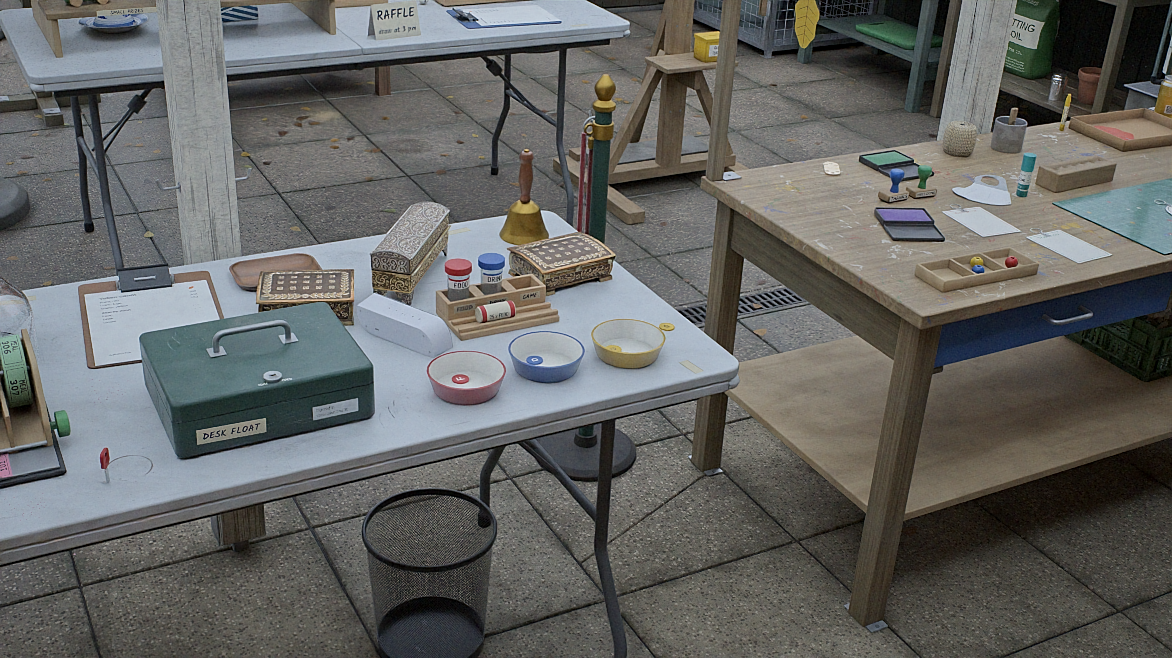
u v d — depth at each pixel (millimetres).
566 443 3244
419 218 2402
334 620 2666
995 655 2663
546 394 2062
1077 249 2630
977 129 3316
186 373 1882
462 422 1976
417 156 5108
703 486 3162
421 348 2156
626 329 2230
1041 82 5563
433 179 4896
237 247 2504
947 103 3334
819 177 2936
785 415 2951
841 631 2708
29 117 5306
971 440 2892
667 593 2792
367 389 1941
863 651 2656
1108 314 2655
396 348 2174
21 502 1745
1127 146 3189
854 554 2945
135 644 2576
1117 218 2785
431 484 3114
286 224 4456
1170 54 4599
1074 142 3241
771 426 2911
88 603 2678
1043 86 5510
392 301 2213
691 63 4591
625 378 2119
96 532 1736
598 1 7204
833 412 2973
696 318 3983
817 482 3198
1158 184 2986
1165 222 2777
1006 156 3123
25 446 1825
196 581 2756
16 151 4957
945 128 3357
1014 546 3000
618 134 4766
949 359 2478
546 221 2688
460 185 4854
